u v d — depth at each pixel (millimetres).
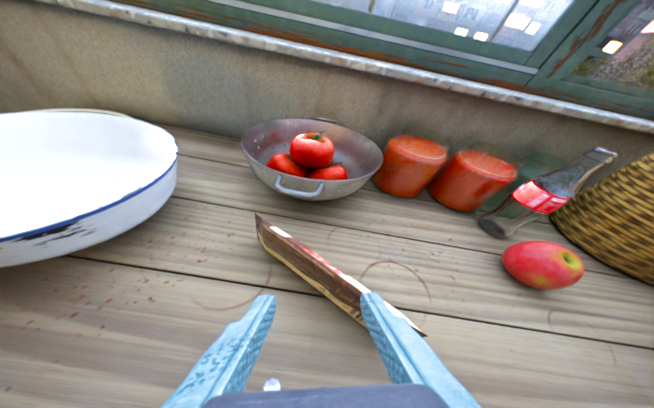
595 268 315
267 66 335
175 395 56
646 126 314
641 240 286
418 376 63
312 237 266
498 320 223
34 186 232
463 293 241
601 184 342
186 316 177
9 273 179
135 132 258
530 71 336
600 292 279
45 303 167
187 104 401
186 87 376
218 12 322
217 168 342
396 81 332
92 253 203
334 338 184
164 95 392
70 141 249
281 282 214
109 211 156
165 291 189
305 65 328
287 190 203
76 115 240
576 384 189
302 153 271
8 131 218
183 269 207
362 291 164
